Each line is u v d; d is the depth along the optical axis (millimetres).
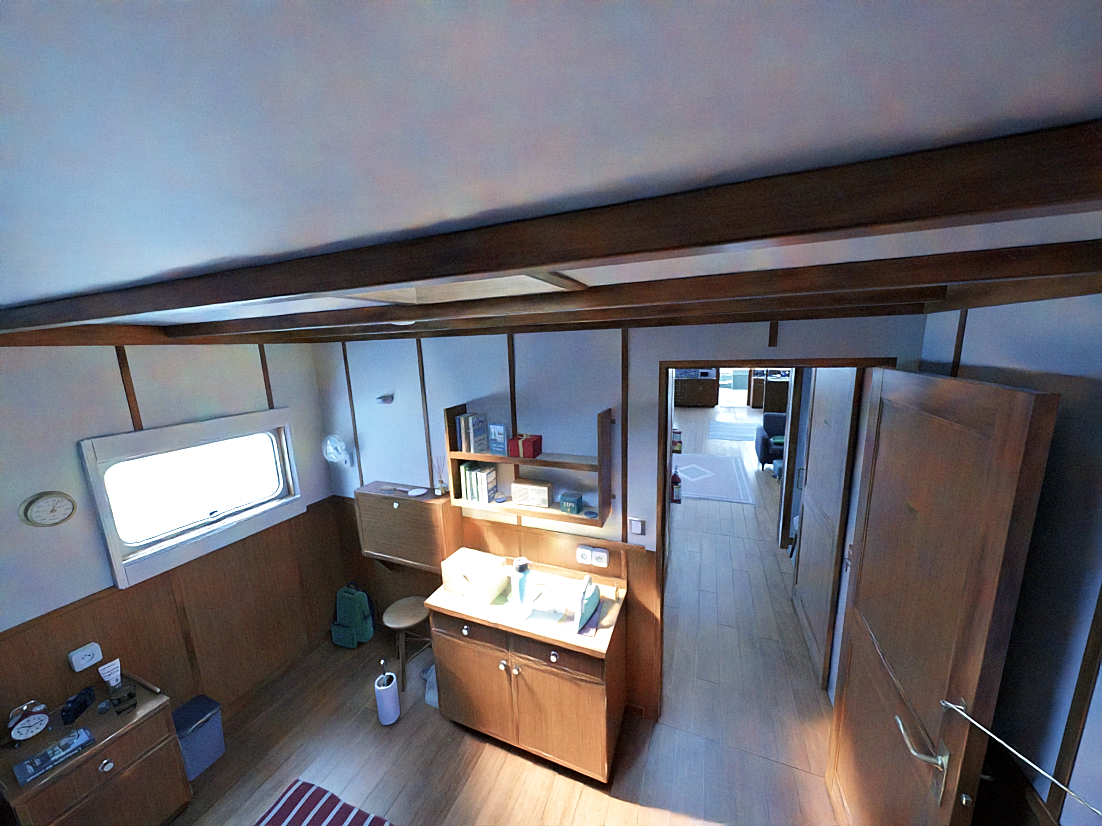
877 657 1355
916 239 669
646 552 1991
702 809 1745
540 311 1158
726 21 195
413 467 2499
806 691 2305
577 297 1103
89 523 1724
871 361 1492
